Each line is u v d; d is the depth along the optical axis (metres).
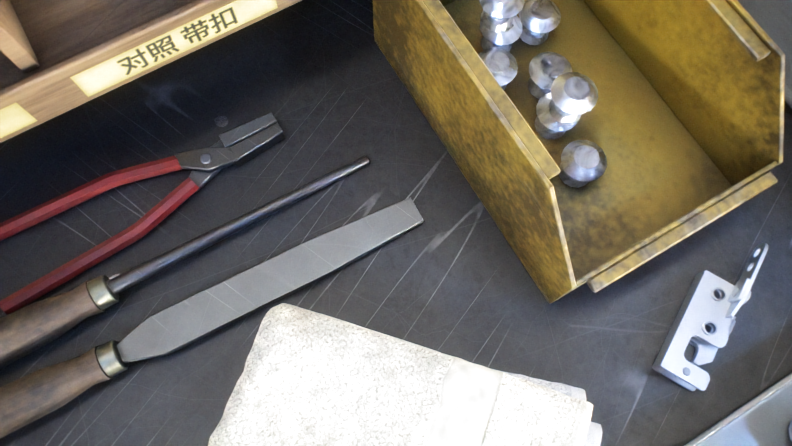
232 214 0.390
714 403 0.356
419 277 0.378
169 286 0.376
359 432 0.306
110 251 0.374
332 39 0.431
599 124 0.407
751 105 0.346
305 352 0.313
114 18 0.352
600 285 0.327
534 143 0.299
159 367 0.361
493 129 0.315
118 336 0.366
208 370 0.361
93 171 0.399
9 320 0.345
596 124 0.407
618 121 0.408
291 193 0.386
